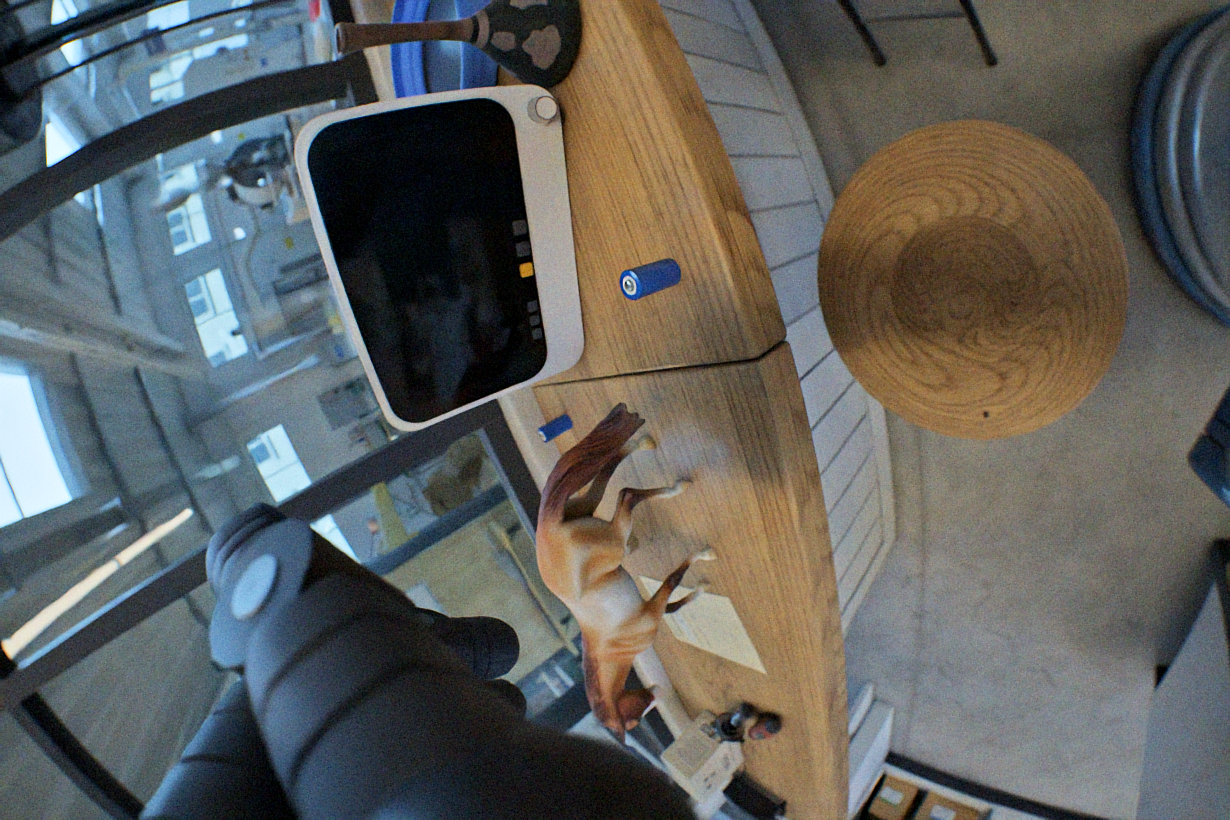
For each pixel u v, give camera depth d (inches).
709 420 10.20
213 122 10.58
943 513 42.19
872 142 31.56
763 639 12.76
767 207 29.64
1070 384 9.92
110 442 89.98
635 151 7.96
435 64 11.53
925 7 20.52
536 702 144.68
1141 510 21.64
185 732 60.74
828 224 15.08
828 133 34.28
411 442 15.99
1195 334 14.00
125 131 7.60
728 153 26.90
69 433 66.62
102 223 103.25
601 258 10.47
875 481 42.78
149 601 9.19
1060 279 9.09
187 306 178.09
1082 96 14.88
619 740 105.47
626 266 9.91
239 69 92.91
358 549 243.06
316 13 38.52
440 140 7.55
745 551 11.42
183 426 163.08
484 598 67.96
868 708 63.16
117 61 102.26
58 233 67.63
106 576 63.75
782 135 31.98
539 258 10.55
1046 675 33.94
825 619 10.68
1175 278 13.45
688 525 13.14
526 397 17.66
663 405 11.35
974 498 38.23
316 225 7.03
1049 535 31.41
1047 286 9.58
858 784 55.62
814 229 34.27
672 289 9.15
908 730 59.67
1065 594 30.65
